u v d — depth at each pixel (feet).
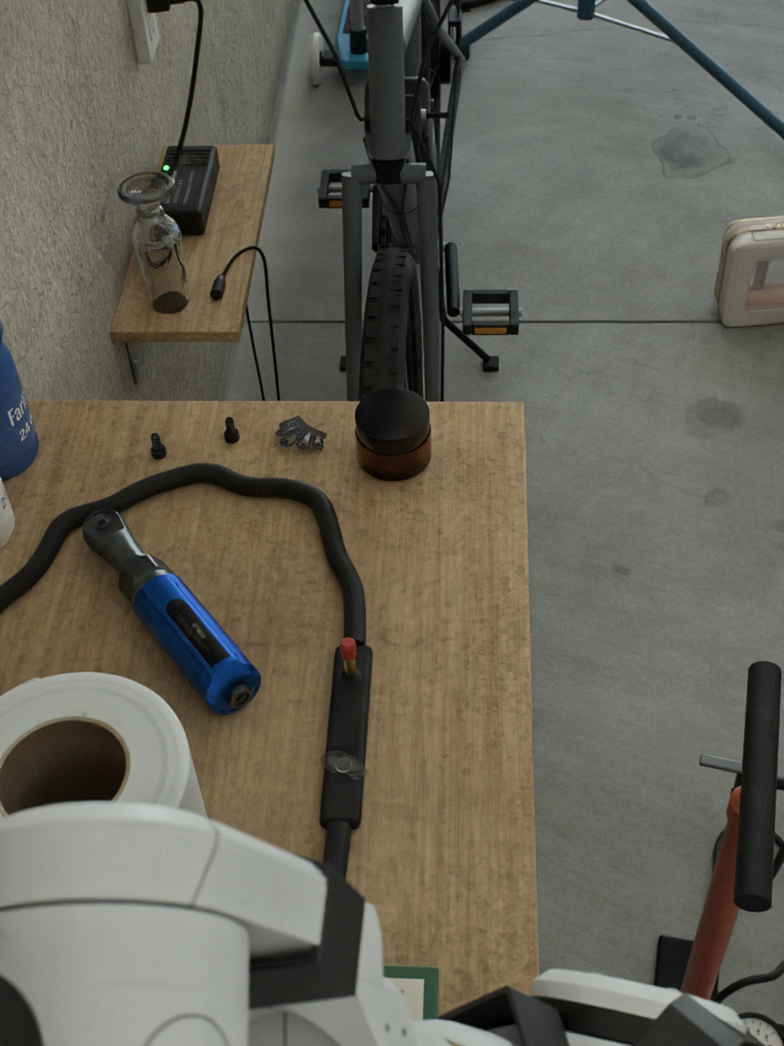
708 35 11.061
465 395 8.284
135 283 6.064
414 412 3.649
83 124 5.437
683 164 9.844
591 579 7.274
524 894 2.878
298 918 1.068
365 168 5.401
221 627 3.255
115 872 0.938
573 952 5.880
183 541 3.590
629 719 6.669
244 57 9.148
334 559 3.462
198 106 7.662
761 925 5.929
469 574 3.475
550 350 8.532
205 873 0.972
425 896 2.883
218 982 0.950
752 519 7.516
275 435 3.846
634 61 10.833
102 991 0.899
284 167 10.016
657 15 10.088
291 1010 1.149
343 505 3.654
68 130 5.239
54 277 5.082
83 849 0.942
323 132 10.316
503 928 2.828
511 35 11.186
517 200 9.626
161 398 6.825
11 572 3.540
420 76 4.981
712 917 4.683
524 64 10.869
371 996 1.145
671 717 6.668
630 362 8.427
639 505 7.620
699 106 10.354
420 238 5.531
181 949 0.935
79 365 5.411
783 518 7.512
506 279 9.029
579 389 8.280
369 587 3.459
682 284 8.921
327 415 3.893
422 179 5.398
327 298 8.968
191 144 7.485
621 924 5.957
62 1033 0.885
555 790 6.419
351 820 2.972
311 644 3.344
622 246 9.220
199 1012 0.927
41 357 4.938
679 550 7.386
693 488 7.691
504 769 3.085
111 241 5.868
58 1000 0.895
